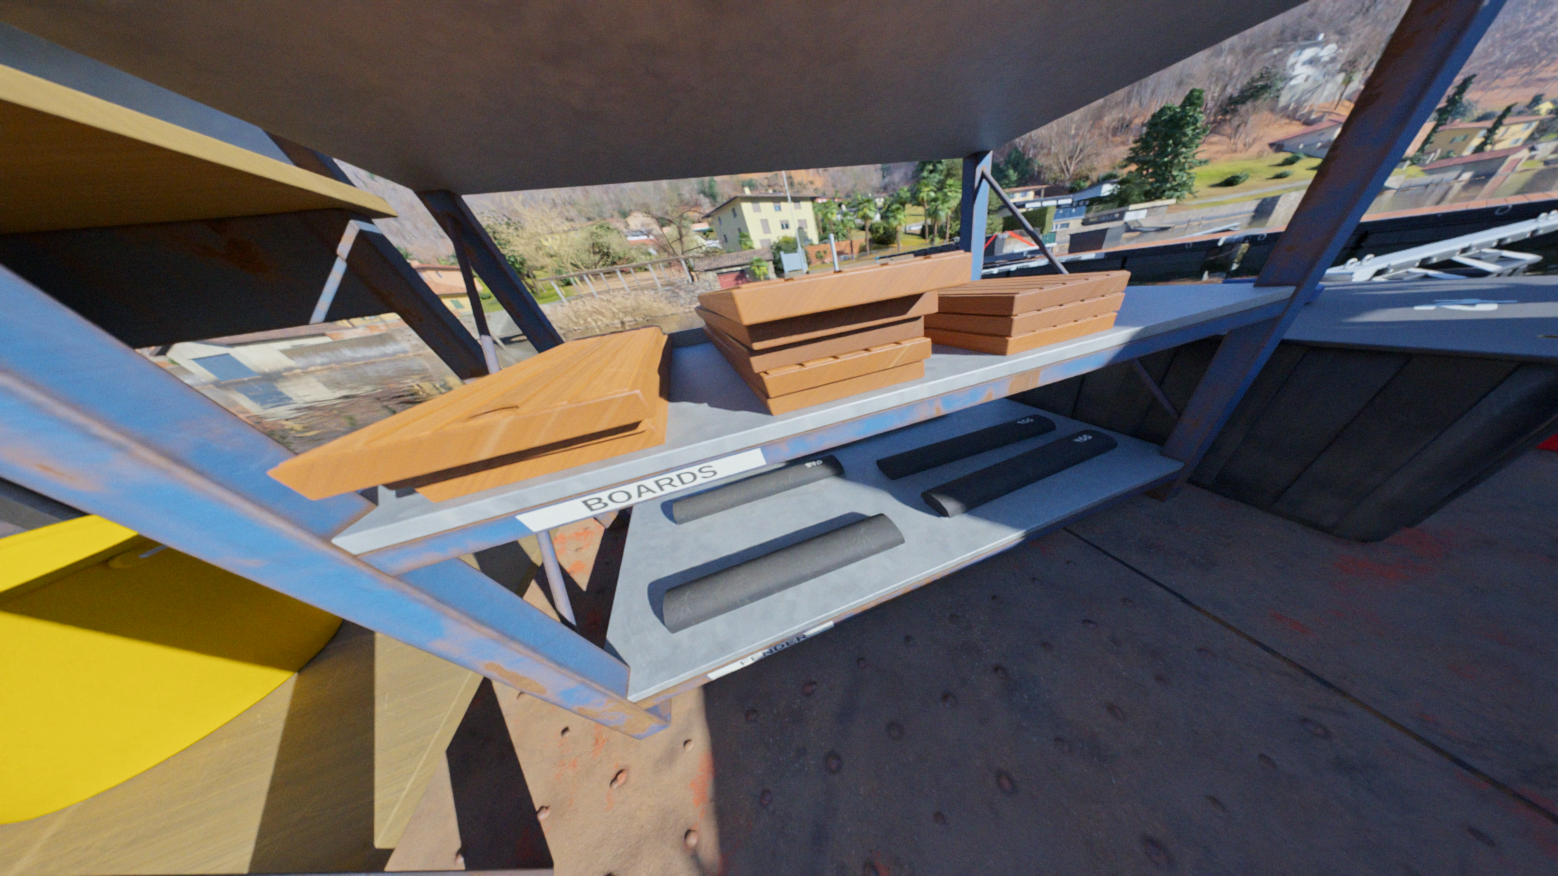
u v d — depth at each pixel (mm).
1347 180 333
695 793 347
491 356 409
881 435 806
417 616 212
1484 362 352
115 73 347
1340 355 434
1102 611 454
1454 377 370
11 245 346
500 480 203
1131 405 676
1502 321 396
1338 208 343
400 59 231
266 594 350
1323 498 494
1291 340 443
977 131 546
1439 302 488
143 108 362
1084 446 594
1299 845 267
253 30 195
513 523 204
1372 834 267
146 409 139
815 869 291
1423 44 280
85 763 262
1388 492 444
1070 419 744
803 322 201
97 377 131
